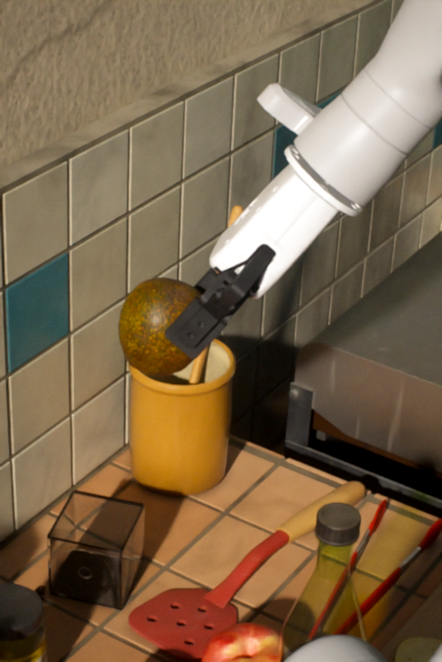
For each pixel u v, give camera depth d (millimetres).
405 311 1674
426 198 2182
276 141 1689
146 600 1389
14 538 1464
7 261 1306
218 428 1508
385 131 1026
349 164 1035
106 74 1394
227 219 1649
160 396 1471
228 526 1496
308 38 1677
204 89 1511
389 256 2120
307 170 1054
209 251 1634
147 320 1095
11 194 1278
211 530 1489
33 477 1463
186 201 1552
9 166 1304
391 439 1606
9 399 1383
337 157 1035
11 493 1436
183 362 1120
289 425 1680
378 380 1581
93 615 1366
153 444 1504
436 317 1666
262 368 1859
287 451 1699
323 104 1766
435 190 2201
